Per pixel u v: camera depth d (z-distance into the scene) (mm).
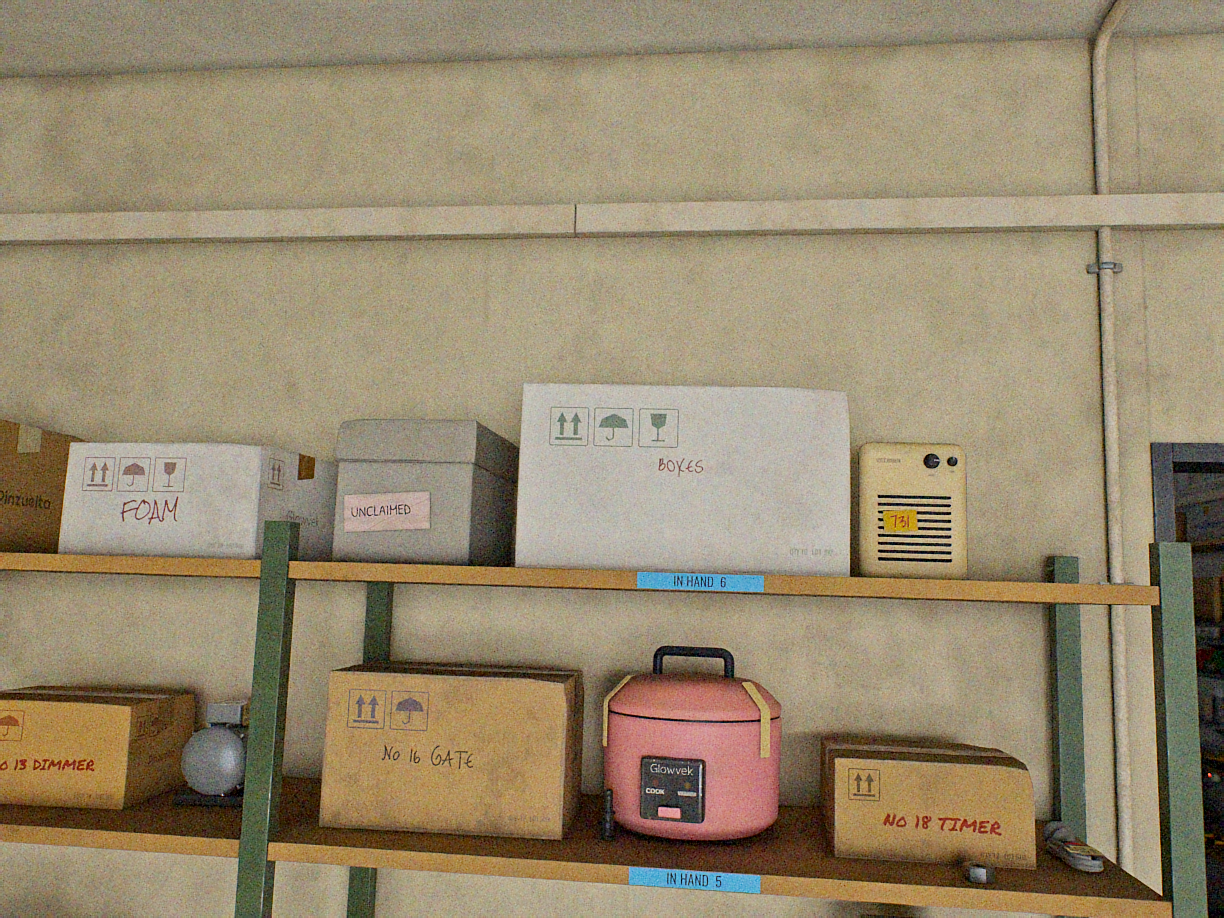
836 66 1705
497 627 1647
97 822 1296
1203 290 1581
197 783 1403
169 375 1781
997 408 1595
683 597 1616
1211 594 4503
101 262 1828
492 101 1775
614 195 1723
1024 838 1217
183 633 1713
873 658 1567
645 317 1687
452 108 1783
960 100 1670
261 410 1750
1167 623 1132
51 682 1731
